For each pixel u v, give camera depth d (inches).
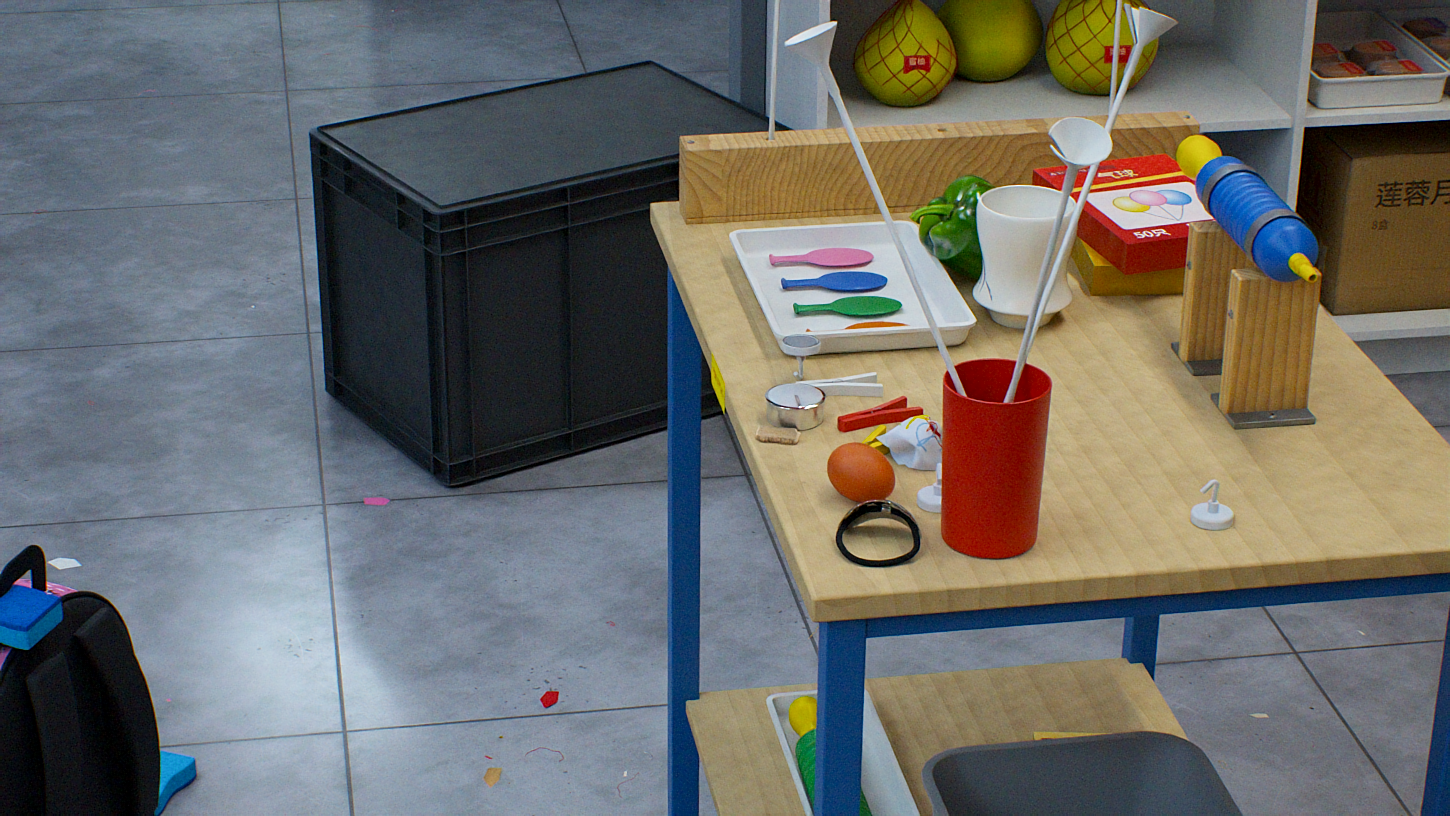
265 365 168.01
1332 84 158.93
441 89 215.10
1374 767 128.32
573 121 158.97
